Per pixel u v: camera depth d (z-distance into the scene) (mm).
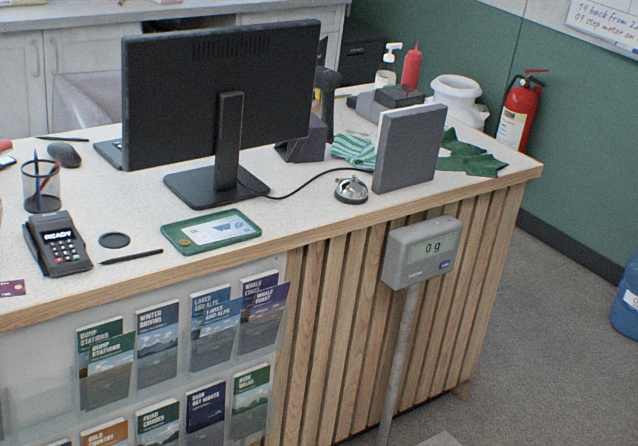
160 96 1717
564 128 3597
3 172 1911
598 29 3338
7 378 1565
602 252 3579
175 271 1655
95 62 3244
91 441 1757
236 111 1830
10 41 2992
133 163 1755
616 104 3363
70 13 3078
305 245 1934
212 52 1744
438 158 2261
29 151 2020
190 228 1777
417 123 1991
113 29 3216
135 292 1616
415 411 2711
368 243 2060
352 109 2518
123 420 1791
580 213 3628
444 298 2399
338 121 2420
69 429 1726
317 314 2081
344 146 2226
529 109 3577
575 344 3146
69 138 2091
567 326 3247
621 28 3254
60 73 3167
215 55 1753
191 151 1834
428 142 2051
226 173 1898
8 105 3109
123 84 1666
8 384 1574
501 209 2379
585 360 3064
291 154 2116
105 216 1789
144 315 1685
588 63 3428
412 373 2488
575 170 3599
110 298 1585
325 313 2085
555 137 3647
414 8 4181
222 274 1787
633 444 2692
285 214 1889
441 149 2325
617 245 3509
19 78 3086
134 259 1654
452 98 3712
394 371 2289
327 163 2157
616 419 2791
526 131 3636
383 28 4403
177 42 1682
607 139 3434
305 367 2141
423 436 2613
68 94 2865
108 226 1754
